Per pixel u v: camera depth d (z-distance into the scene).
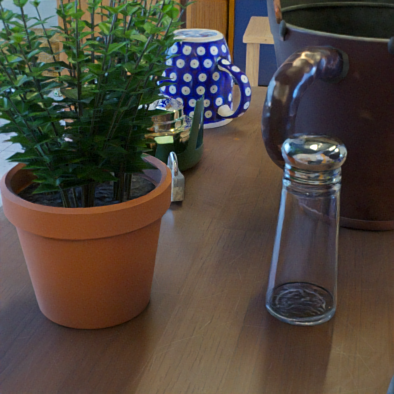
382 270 0.466
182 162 0.612
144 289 0.409
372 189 0.499
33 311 0.418
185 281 0.452
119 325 0.406
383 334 0.399
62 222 0.354
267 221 0.534
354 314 0.418
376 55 0.438
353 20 0.585
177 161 0.609
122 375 0.364
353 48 0.441
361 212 0.513
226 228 0.523
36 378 0.361
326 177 0.371
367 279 0.455
